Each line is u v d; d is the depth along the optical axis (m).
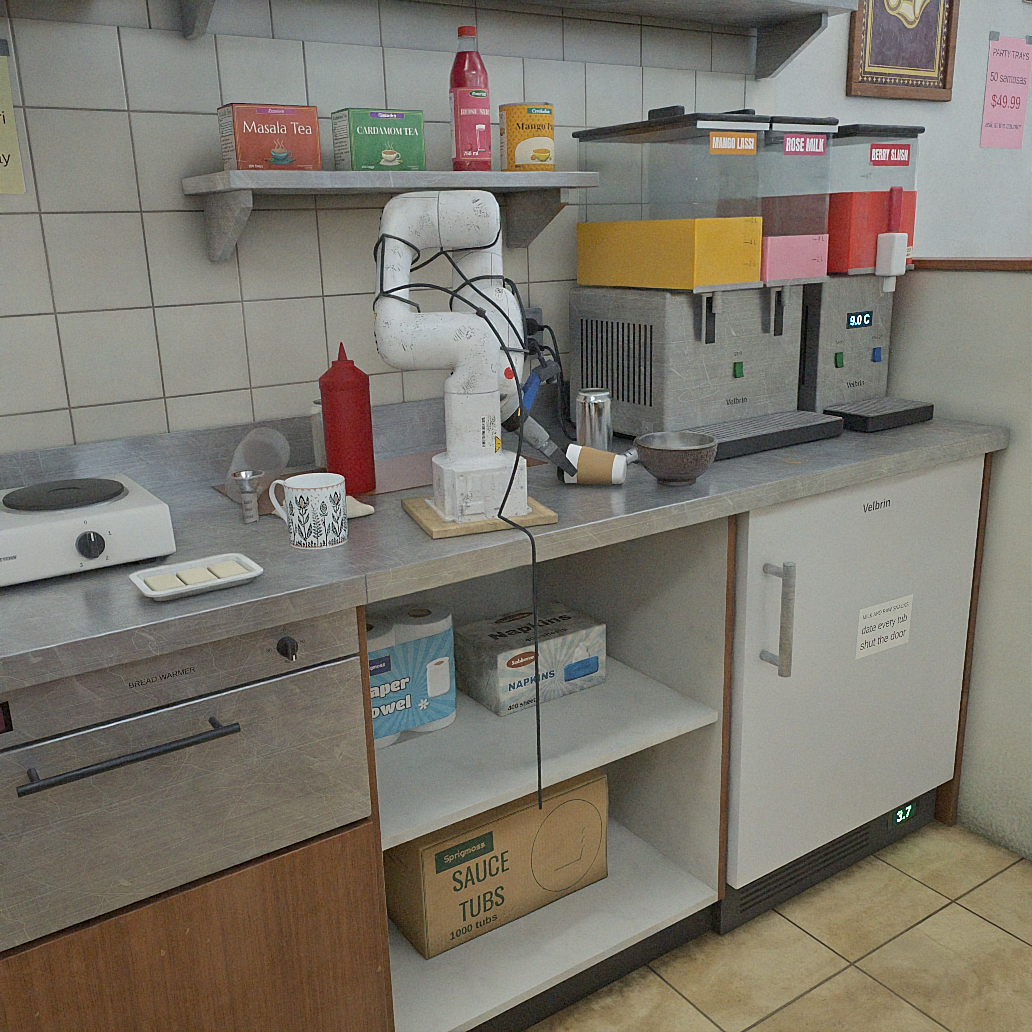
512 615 1.930
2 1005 1.154
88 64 1.545
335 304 1.845
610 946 1.744
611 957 1.809
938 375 2.112
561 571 2.118
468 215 1.460
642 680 1.916
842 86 2.456
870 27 2.454
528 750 1.672
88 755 1.148
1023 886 2.054
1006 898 2.019
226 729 1.189
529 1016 1.723
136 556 1.309
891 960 1.860
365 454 1.631
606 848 1.908
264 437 1.818
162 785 1.204
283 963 1.353
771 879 1.985
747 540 1.689
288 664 1.263
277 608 1.206
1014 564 2.045
